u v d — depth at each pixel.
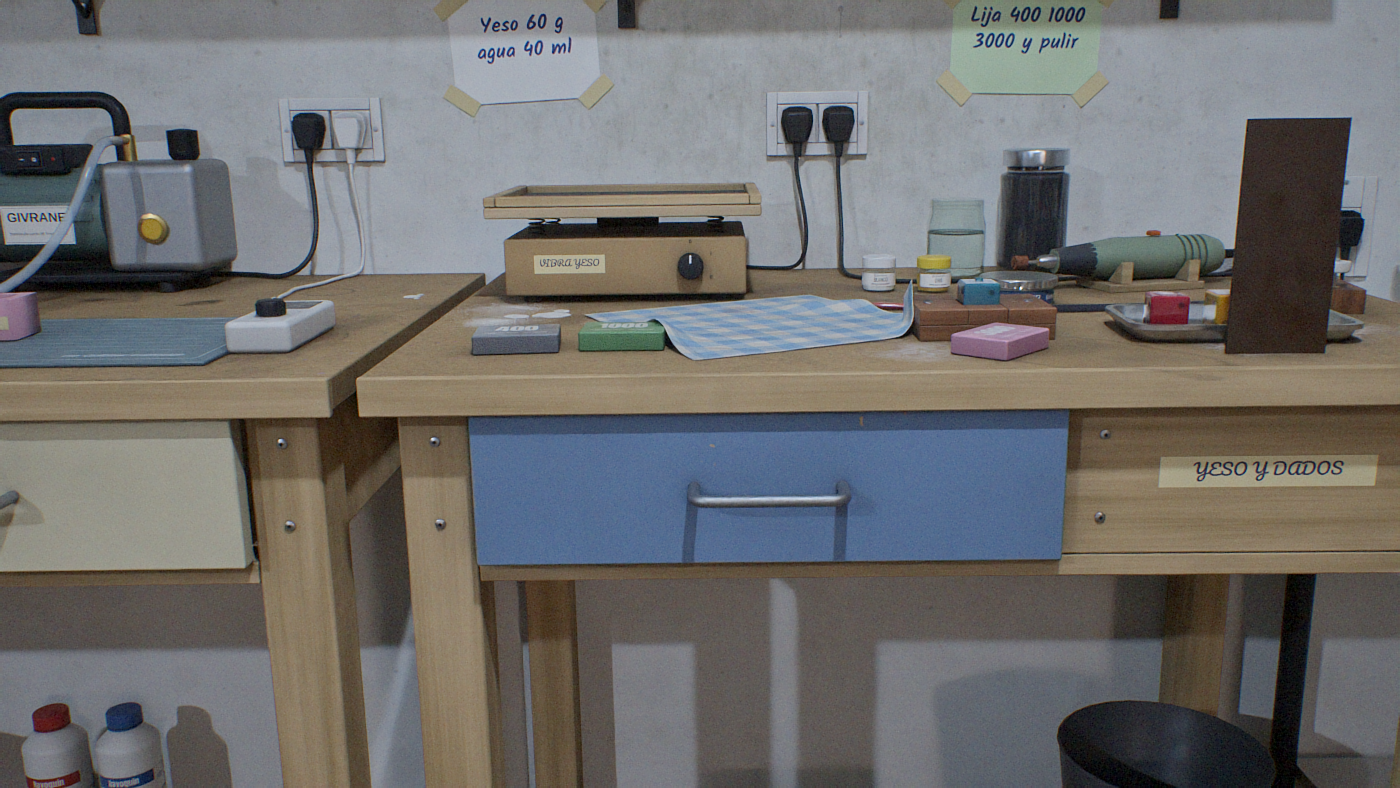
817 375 0.858
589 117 1.409
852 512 0.891
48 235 1.291
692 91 1.401
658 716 1.589
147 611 1.560
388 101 1.407
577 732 1.530
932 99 1.401
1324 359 0.880
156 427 0.880
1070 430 0.895
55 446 0.884
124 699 1.589
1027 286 1.114
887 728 1.591
